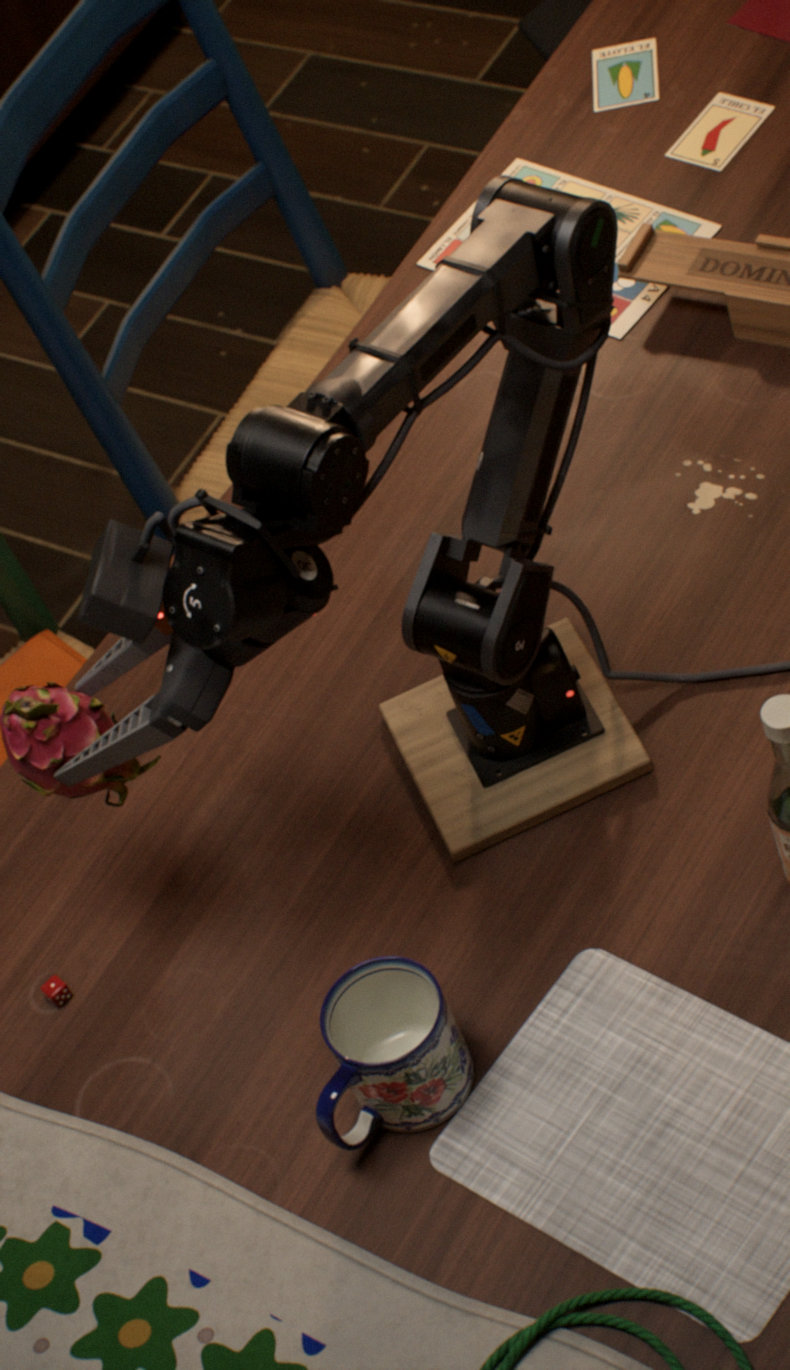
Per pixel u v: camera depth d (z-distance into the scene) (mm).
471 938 1906
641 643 2036
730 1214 1715
